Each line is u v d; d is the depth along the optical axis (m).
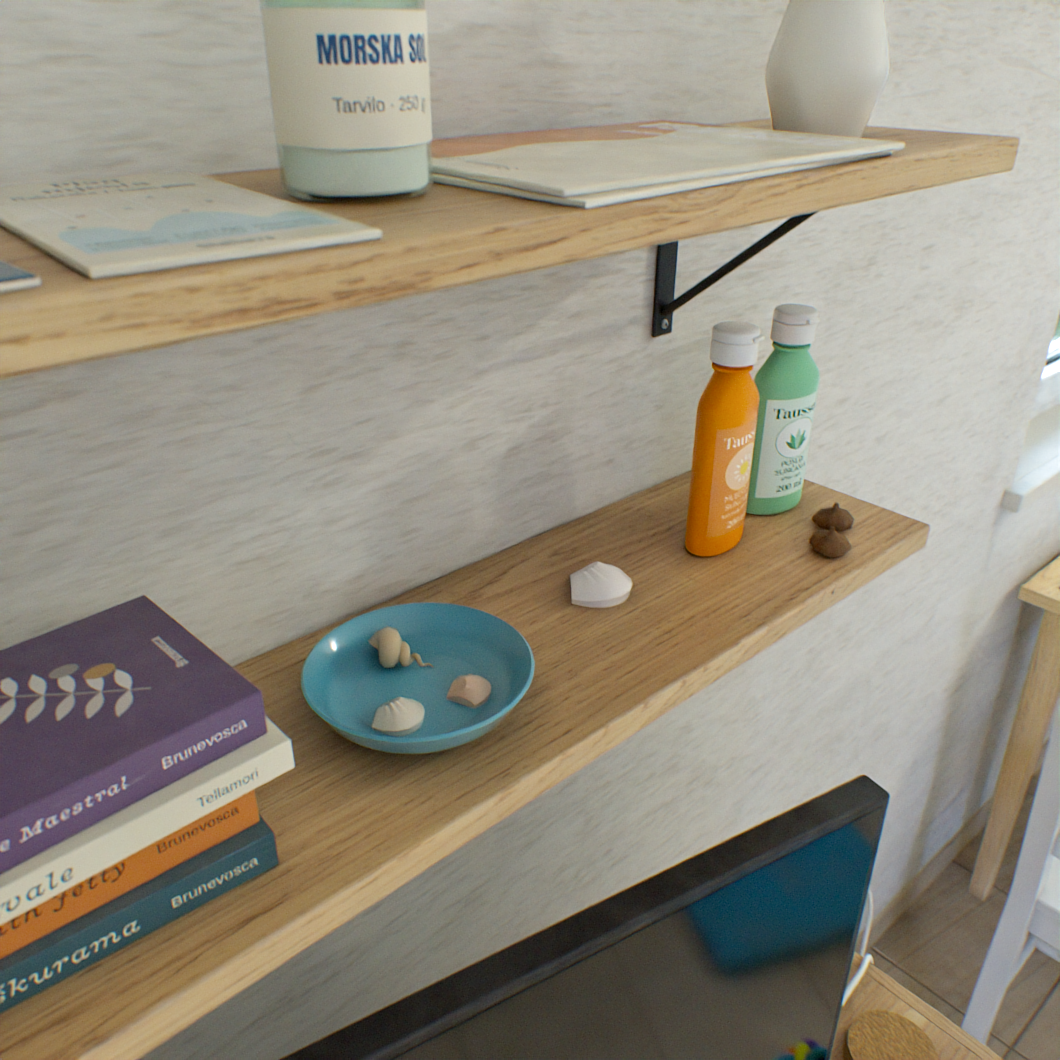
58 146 0.456
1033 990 1.821
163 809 0.417
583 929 0.624
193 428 0.551
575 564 0.740
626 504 0.832
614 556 0.751
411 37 0.404
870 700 1.442
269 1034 0.784
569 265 0.705
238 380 0.559
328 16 0.385
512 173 0.452
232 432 0.569
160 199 0.406
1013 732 1.820
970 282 1.165
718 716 1.125
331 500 0.635
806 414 0.781
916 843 1.886
